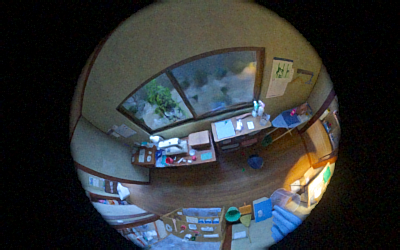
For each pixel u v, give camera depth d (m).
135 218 0.689
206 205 1.279
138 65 0.400
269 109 1.069
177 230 0.593
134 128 1.044
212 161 1.193
